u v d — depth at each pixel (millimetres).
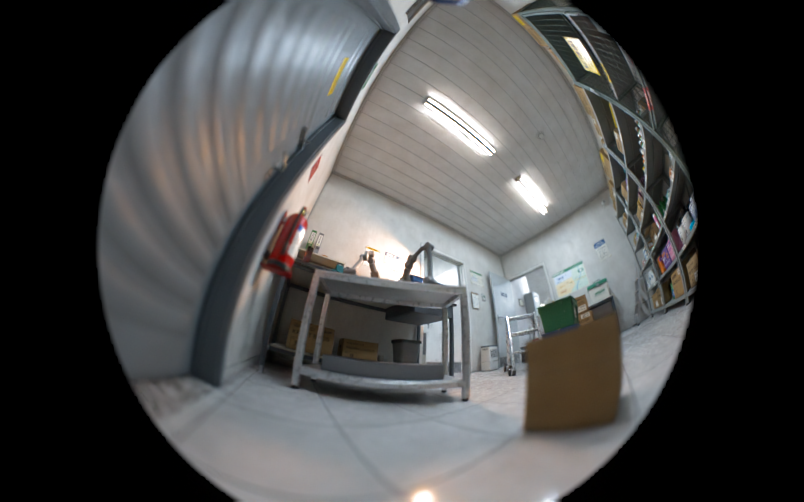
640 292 972
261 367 822
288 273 847
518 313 3986
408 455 263
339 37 428
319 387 914
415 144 2399
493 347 2593
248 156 464
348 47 597
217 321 417
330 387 986
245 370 678
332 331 1442
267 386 591
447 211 3498
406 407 738
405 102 1876
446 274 3822
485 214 3450
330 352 1340
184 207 233
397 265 2681
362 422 483
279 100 442
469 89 1608
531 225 3532
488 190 2945
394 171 2831
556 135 1764
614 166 1007
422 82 1624
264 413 317
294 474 105
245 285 625
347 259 2308
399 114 2026
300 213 979
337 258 2239
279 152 733
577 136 1608
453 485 119
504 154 2306
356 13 327
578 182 2297
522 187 2648
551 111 1490
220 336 401
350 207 2725
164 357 126
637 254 1293
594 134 1383
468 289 3291
